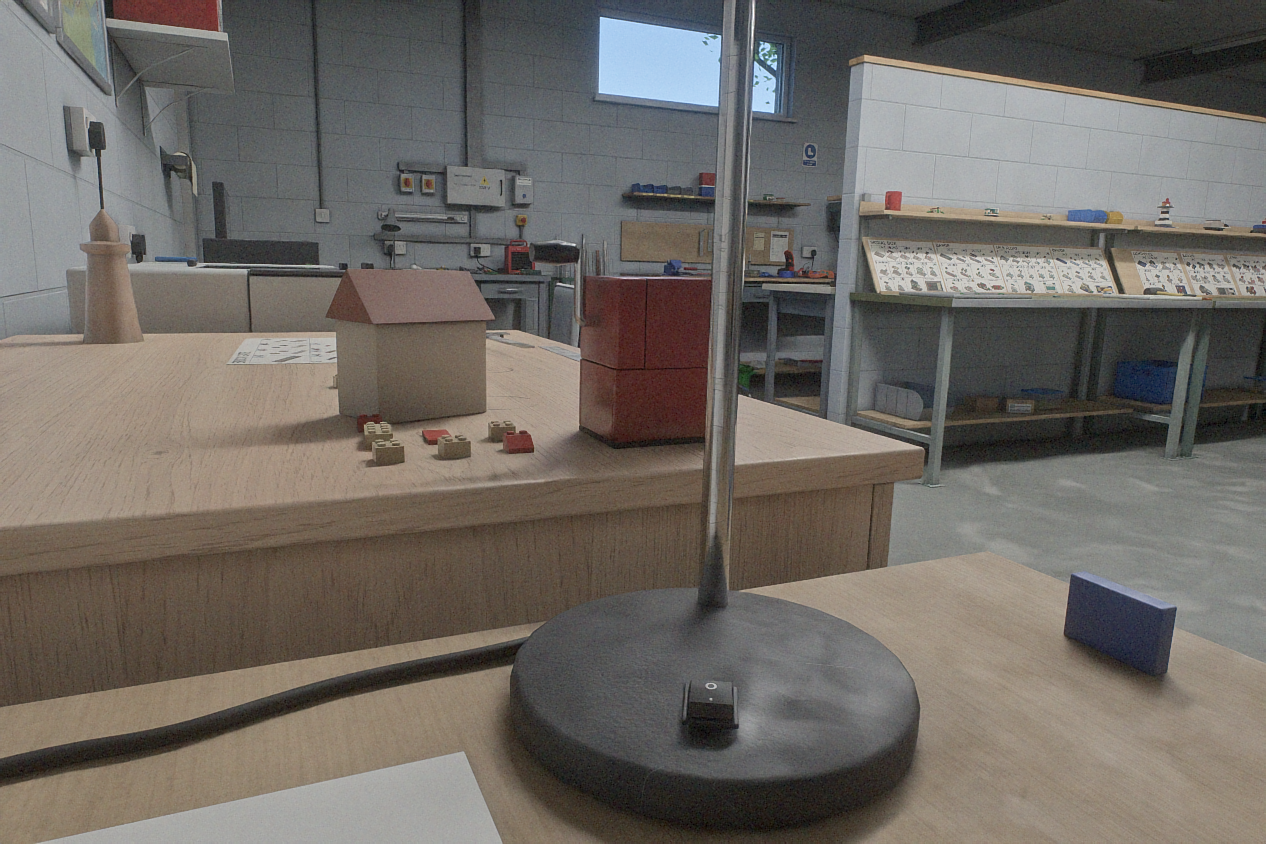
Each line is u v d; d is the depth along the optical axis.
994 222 4.449
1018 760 0.302
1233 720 0.334
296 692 0.325
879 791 0.276
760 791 0.256
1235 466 4.396
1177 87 8.965
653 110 6.588
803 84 7.096
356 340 0.579
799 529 0.532
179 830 0.251
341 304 0.579
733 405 0.359
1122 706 0.342
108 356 0.913
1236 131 5.248
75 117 1.699
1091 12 7.137
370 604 0.427
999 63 7.918
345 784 0.275
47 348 0.973
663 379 0.524
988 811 0.273
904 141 4.221
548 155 6.310
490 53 6.006
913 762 0.300
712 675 0.307
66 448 0.486
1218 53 8.067
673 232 6.825
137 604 0.382
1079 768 0.298
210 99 5.352
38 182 1.459
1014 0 6.523
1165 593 2.604
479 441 0.532
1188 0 6.766
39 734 0.303
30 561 0.352
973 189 4.461
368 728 0.312
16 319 1.279
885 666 0.330
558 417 0.622
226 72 2.764
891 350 4.428
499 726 0.316
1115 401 4.980
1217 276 5.228
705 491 0.368
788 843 0.256
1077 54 8.299
